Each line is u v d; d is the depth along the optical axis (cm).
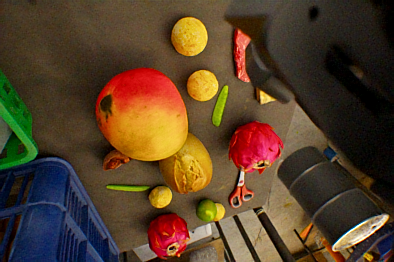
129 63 32.7
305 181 188.5
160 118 27.3
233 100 43.5
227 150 51.7
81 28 28.1
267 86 10.0
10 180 33.3
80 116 35.0
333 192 172.3
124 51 31.5
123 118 26.0
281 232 324.5
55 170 35.2
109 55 31.1
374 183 7.2
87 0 26.6
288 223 312.2
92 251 40.9
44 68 29.4
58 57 29.1
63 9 26.4
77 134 36.6
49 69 29.6
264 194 70.4
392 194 6.8
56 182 33.8
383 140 7.5
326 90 5.7
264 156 41.4
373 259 215.1
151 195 49.3
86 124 36.1
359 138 7.0
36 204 30.0
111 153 38.6
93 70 31.6
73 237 35.5
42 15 26.1
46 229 28.1
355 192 170.4
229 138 49.5
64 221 31.3
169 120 28.2
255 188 66.3
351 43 5.3
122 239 59.2
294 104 50.0
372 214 155.8
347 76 7.8
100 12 27.8
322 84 5.5
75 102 33.4
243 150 42.7
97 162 41.4
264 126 43.4
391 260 6.3
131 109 26.0
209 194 60.0
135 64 33.1
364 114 6.6
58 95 32.0
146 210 55.1
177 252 54.9
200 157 40.1
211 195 60.6
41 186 32.3
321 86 5.5
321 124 6.1
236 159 43.9
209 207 56.3
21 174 34.8
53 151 37.0
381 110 9.3
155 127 27.2
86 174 42.2
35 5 25.3
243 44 35.9
